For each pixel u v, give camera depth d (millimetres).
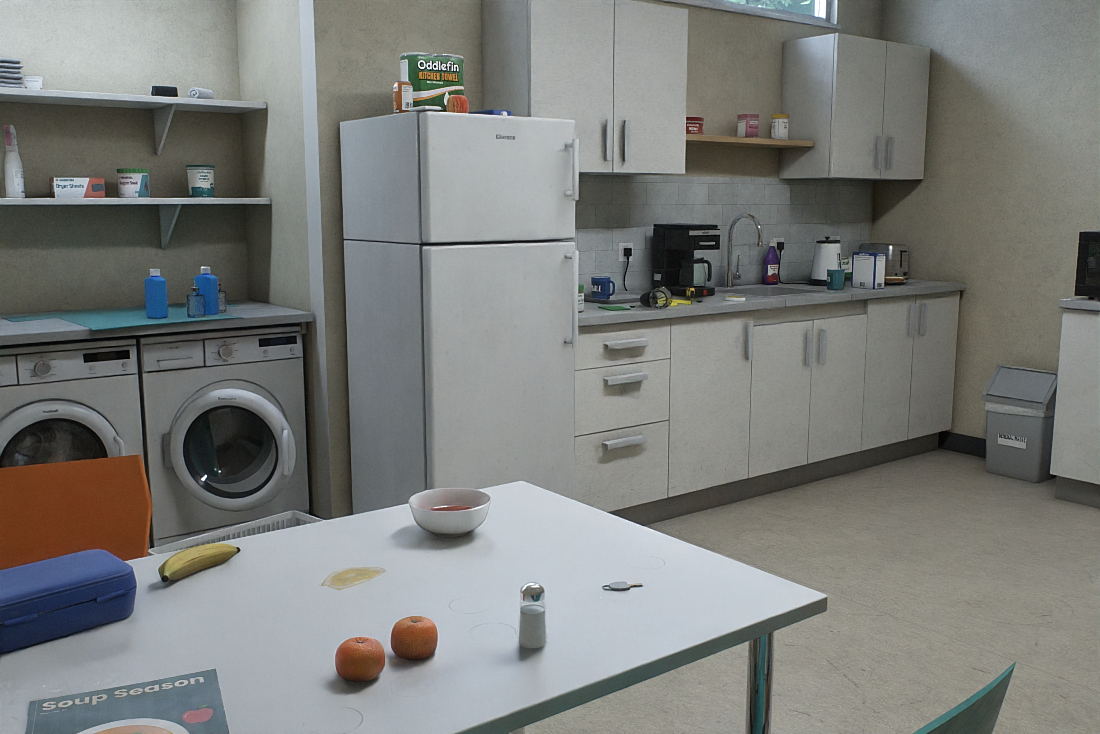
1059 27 4717
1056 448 4420
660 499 4183
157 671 1275
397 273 3391
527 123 3375
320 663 1297
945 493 4596
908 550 3847
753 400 4349
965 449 5309
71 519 2022
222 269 4226
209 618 1437
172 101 3732
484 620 1430
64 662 1299
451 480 3375
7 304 3756
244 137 4183
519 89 3805
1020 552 3822
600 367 3813
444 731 1131
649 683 2789
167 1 3958
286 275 3971
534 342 3510
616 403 3872
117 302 3990
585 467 3819
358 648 1237
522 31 3755
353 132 3547
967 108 5121
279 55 3820
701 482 4217
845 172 4921
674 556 1687
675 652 1330
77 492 2030
